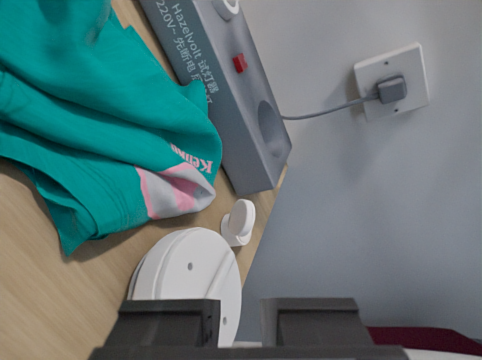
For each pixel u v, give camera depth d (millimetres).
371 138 519
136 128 226
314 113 475
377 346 78
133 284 212
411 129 493
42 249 176
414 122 487
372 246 636
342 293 733
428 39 426
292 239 691
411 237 597
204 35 286
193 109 271
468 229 555
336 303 95
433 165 513
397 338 601
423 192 543
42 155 174
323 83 495
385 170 541
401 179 542
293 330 87
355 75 444
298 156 576
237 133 330
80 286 190
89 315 192
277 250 723
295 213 649
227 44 316
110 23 227
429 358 276
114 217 191
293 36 472
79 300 188
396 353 76
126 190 203
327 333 86
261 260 758
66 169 182
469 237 563
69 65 178
